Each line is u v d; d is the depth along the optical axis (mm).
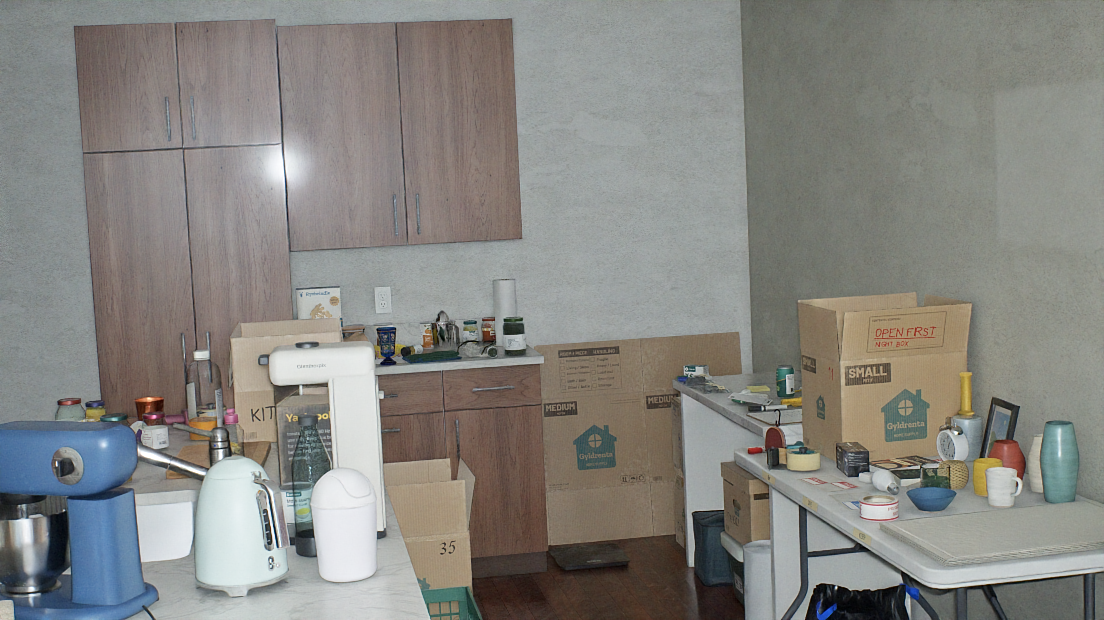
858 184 5410
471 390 5946
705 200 6688
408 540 4282
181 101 5649
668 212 6662
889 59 5064
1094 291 3861
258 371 4305
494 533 6014
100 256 5646
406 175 6111
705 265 6715
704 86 6640
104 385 5691
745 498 5399
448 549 4307
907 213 5000
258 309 5769
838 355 4452
